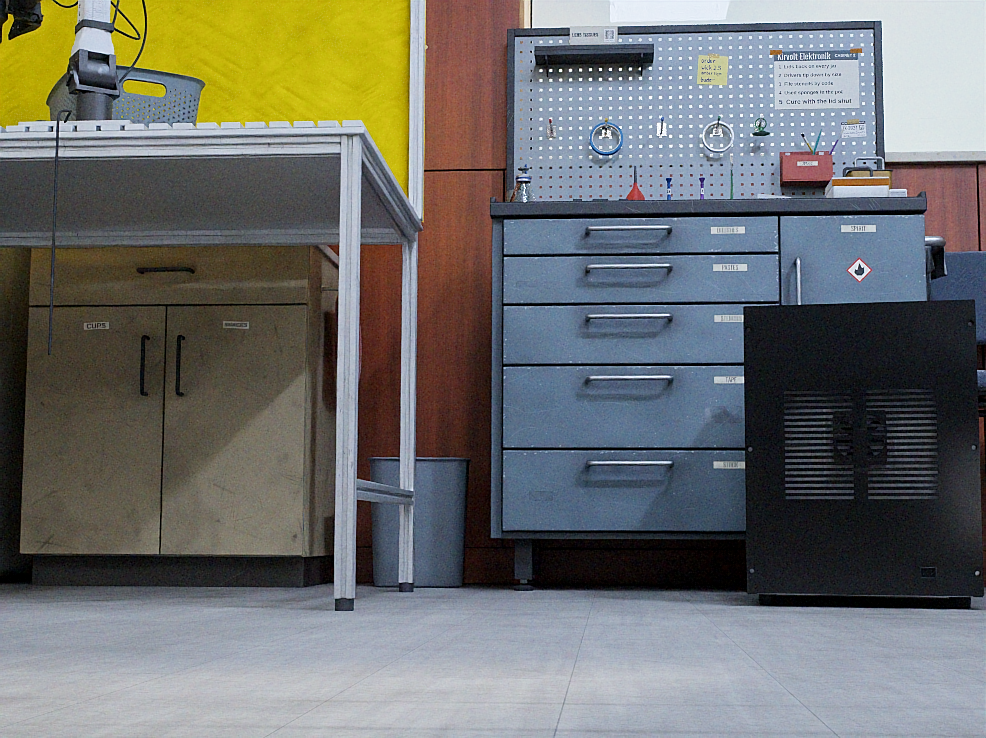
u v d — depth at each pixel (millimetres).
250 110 3354
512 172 3793
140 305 3460
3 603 2606
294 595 2988
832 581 2601
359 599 2825
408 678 1307
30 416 3440
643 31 3805
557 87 3813
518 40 3834
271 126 2490
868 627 2052
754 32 3787
